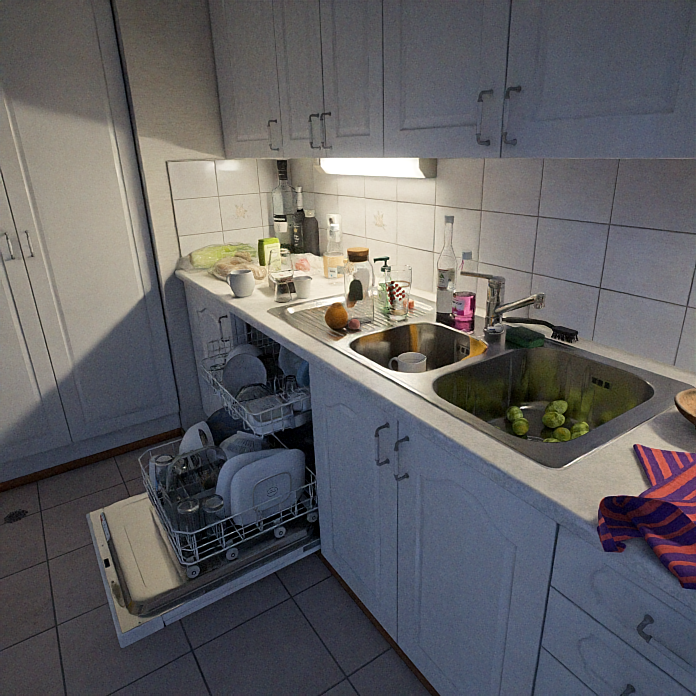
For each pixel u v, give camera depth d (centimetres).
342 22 137.3
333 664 146.2
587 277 129.8
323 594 169.4
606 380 119.3
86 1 190.3
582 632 79.3
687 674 65.7
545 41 90.8
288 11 158.3
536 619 87.4
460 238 163.9
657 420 95.4
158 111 209.2
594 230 125.4
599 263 126.3
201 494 155.5
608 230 122.6
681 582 60.4
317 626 158.1
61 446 236.2
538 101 94.8
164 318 243.5
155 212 219.8
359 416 123.5
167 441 262.5
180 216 225.4
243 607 165.5
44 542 196.3
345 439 132.5
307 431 220.8
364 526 134.7
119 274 224.4
